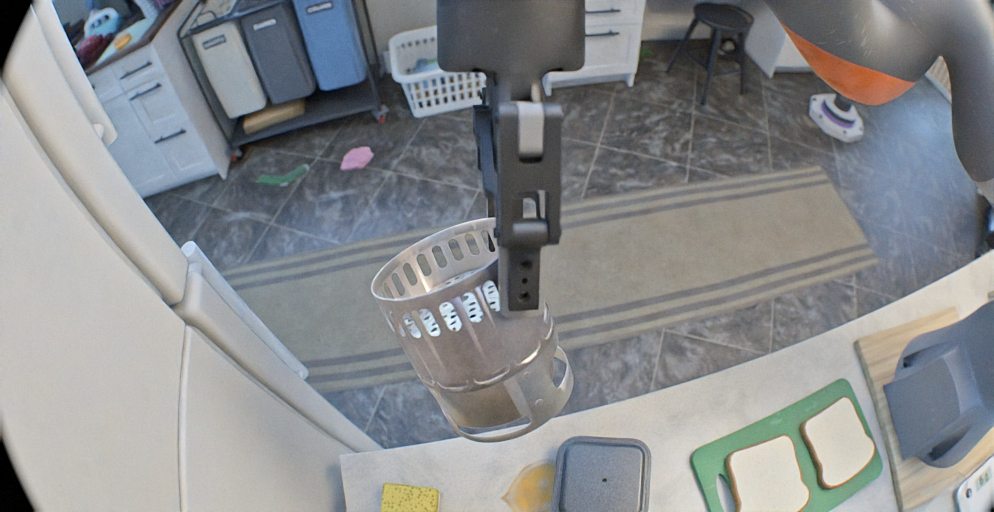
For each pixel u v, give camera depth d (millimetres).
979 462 440
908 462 478
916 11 263
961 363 408
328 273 1813
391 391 1546
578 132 2215
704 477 522
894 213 1906
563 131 2221
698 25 2658
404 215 1966
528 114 185
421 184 2060
